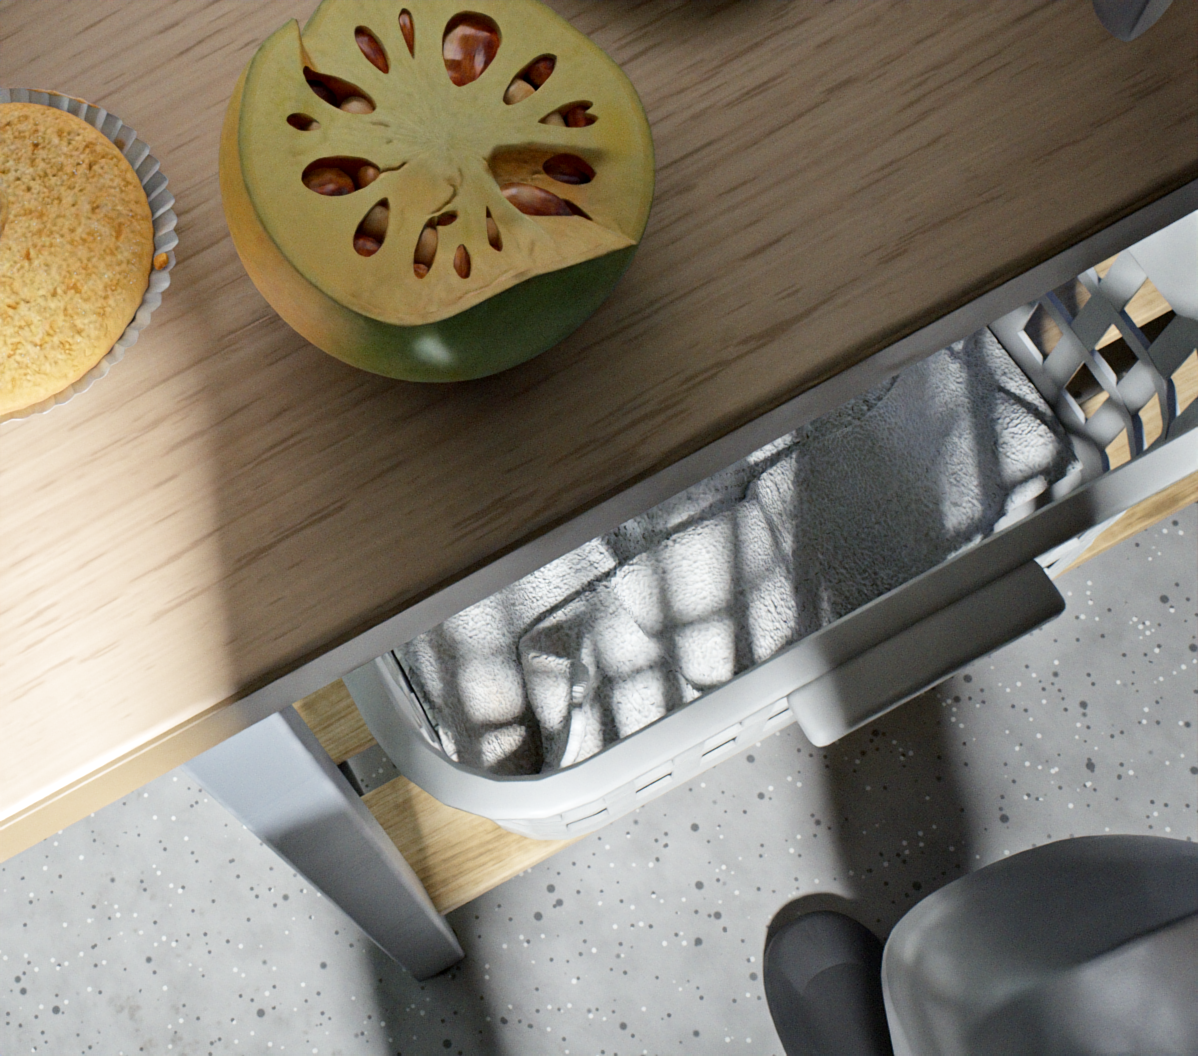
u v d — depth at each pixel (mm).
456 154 397
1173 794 1167
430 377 394
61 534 432
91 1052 1214
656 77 447
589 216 399
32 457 439
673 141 441
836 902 1176
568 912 1198
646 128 404
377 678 857
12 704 420
